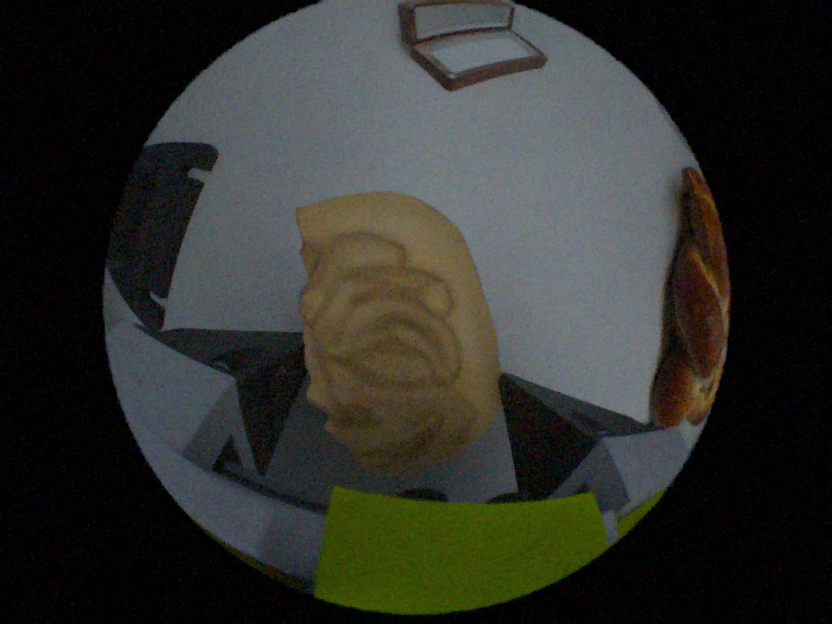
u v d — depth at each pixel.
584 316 0.143
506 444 0.144
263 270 0.138
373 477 0.142
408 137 0.138
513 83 0.139
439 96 0.138
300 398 0.140
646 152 0.143
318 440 0.141
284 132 0.136
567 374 0.144
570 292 0.143
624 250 0.143
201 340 0.056
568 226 0.142
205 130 0.133
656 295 0.145
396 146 0.138
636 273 0.144
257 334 0.080
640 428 0.056
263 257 0.138
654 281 0.145
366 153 0.138
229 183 0.135
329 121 0.136
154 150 0.120
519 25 0.137
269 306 0.138
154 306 0.127
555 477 0.057
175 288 0.136
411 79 0.137
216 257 0.137
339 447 0.141
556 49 0.138
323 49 0.134
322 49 0.134
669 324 0.146
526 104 0.139
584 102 0.140
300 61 0.134
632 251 0.144
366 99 0.137
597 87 0.140
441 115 0.138
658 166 0.143
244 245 0.137
